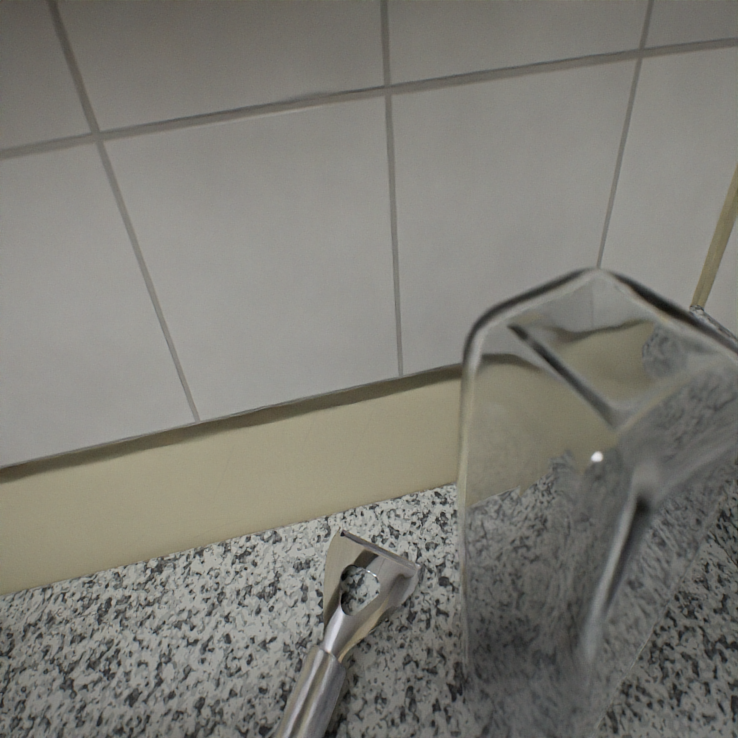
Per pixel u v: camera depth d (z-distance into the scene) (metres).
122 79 0.138
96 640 0.224
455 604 0.221
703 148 0.189
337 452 0.247
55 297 0.167
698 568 0.222
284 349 0.197
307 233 0.174
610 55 0.162
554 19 0.153
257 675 0.206
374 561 0.224
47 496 0.223
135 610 0.234
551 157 0.178
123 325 0.177
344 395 0.228
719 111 0.182
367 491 0.268
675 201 0.199
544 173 0.180
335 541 0.240
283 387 0.207
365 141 0.161
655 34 0.162
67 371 0.182
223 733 0.191
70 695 0.207
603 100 0.170
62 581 0.250
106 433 0.201
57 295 0.166
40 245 0.157
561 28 0.155
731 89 0.178
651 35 0.162
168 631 0.224
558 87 0.165
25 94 0.135
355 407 0.234
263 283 0.180
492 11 0.148
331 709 0.179
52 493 0.223
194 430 0.221
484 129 0.167
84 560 0.250
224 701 0.200
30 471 0.214
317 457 0.246
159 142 0.148
